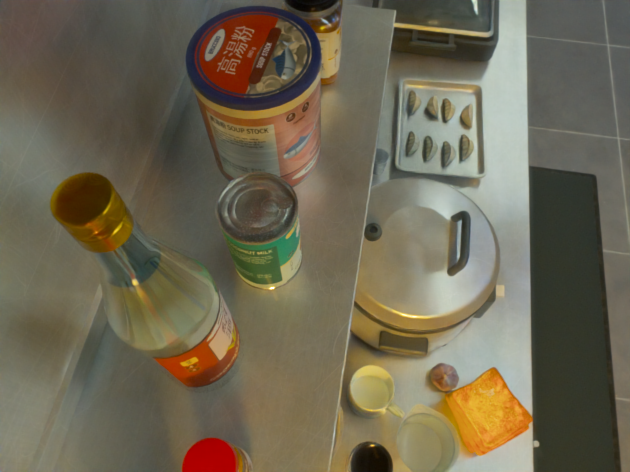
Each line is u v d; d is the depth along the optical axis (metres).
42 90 0.385
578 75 2.669
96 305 0.504
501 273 1.208
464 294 0.918
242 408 0.489
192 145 0.626
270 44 0.494
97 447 0.474
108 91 0.478
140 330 0.336
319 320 0.527
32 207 0.393
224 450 0.382
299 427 0.482
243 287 0.544
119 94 0.498
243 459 0.409
